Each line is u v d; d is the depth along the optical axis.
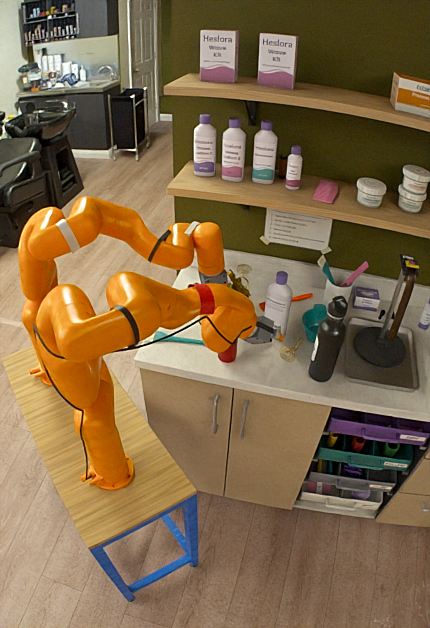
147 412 1.479
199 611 1.440
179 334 1.372
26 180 3.174
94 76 4.692
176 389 1.352
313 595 1.481
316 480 1.553
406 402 1.164
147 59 5.230
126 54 4.598
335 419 1.299
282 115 1.218
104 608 1.425
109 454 1.026
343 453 1.403
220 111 1.258
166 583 1.531
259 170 1.221
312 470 1.601
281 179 1.279
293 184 1.211
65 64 4.513
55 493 1.822
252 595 1.494
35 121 3.707
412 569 1.524
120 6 4.078
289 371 1.260
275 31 1.051
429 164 1.175
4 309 2.804
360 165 1.251
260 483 1.608
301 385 1.220
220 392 1.307
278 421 1.329
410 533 1.662
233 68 1.032
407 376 1.235
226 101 1.232
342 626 1.361
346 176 1.288
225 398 1.319
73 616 1.382
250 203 1.187
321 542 1.669
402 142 1.161
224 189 1.210
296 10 0.993
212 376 1.246
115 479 1.108
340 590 1.489
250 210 1.459
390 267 1.447
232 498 1.750
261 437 1.405
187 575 1.563
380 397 1.182
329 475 1.511
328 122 1.193
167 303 0.843
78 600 1.440
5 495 1.783
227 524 1.748
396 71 1.027
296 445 1.389
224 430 1.430
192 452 1.576
